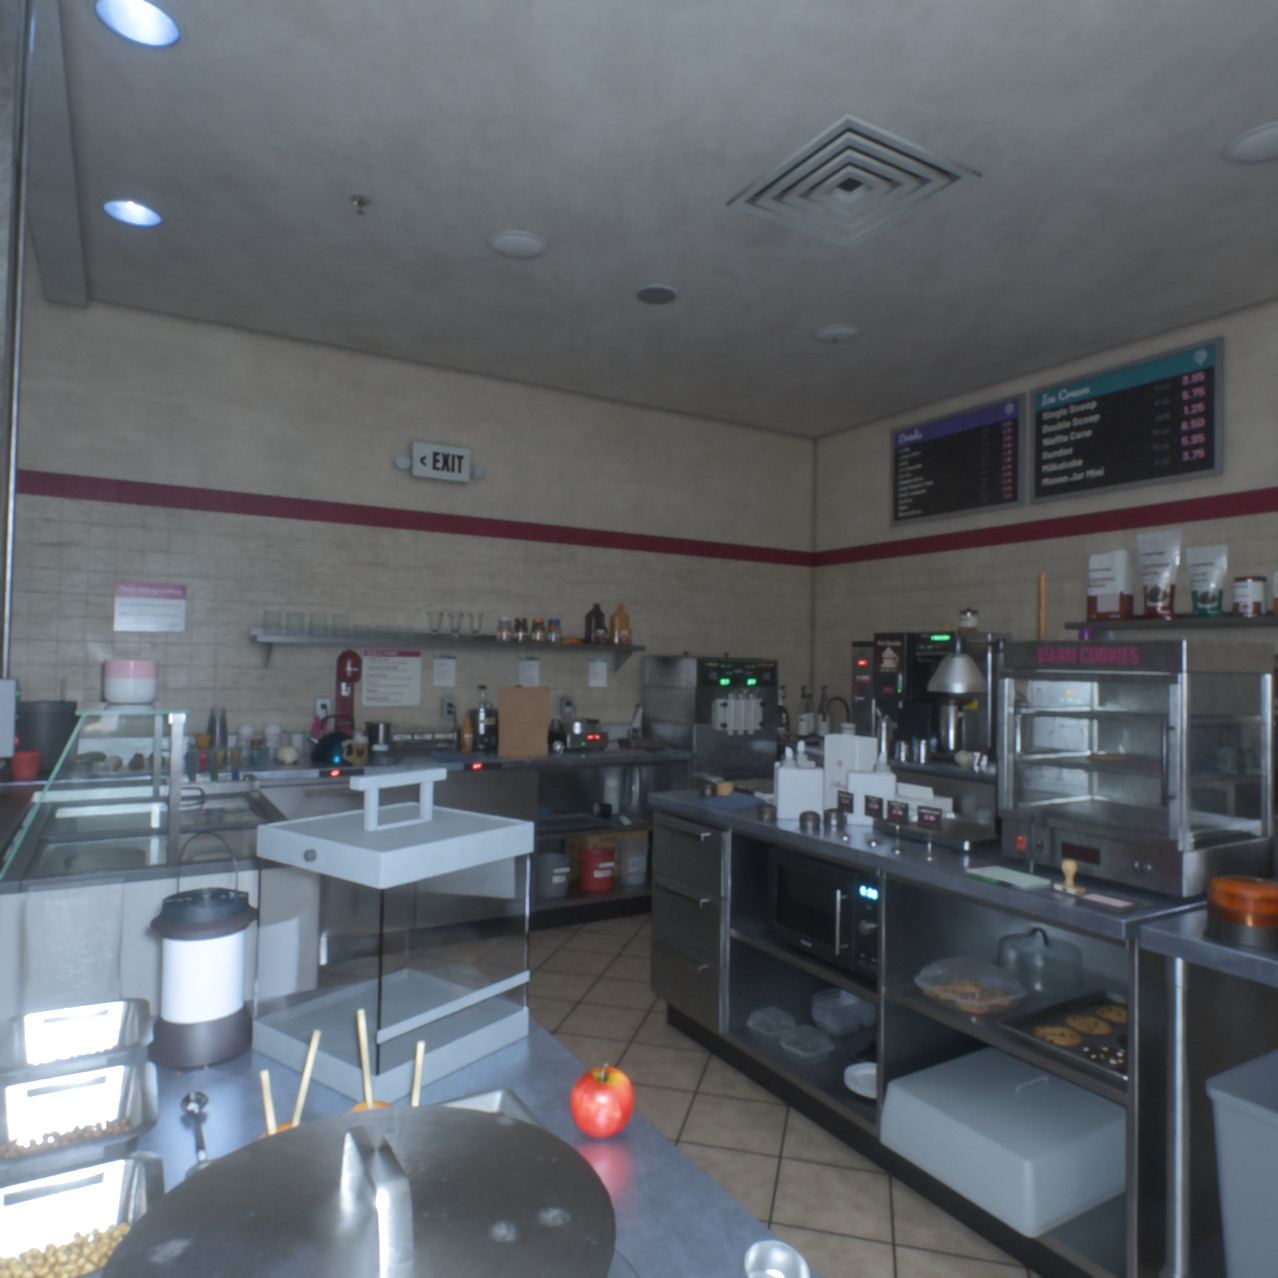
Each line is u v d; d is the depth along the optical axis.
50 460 3.998
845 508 6.080
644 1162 0.887
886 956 2.387
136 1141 0.821
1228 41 2.272
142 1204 0.717
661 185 3.012
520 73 2.448
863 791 2.768
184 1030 1.075
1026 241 3.359
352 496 4.684
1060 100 2.521
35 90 2.492
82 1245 0.725
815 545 6.332
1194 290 3.764
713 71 2.425
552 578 5.280
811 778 2.843
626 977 3.877
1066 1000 2.248
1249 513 3.894
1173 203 3.066
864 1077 2.621
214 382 4.349
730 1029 2.979
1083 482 4.562
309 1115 0.966
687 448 5.795
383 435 4.772
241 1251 0.419
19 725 3.526
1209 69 2.379
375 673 4.729
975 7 2.171
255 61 2.419
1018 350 4.516
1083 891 1.957
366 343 4.592
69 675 4.024
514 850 1.157
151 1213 0.454
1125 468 4.372
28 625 3.947
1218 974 1.954
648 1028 3.344
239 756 4.050
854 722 5.427
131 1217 0.754
